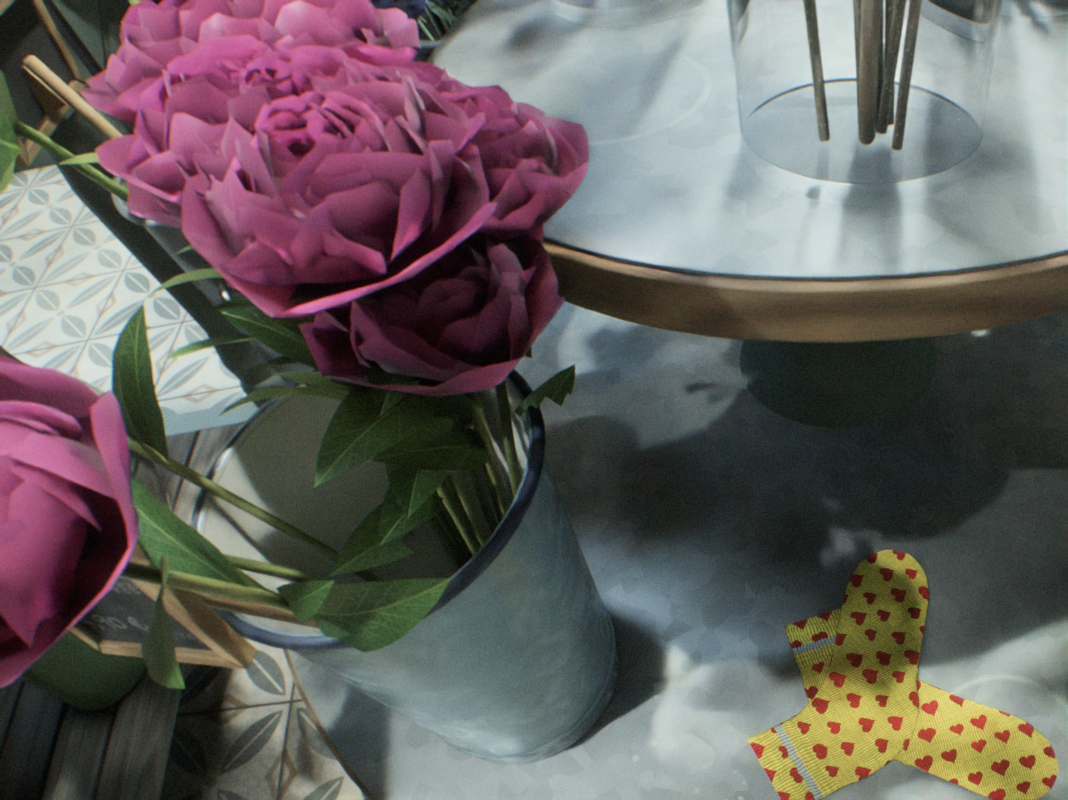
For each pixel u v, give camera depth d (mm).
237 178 214
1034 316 431
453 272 287
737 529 716
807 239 396
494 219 288
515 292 300
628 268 388
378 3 410
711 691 648
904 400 784
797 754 625
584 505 722
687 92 462
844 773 621
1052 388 808
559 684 541
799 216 404
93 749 719
